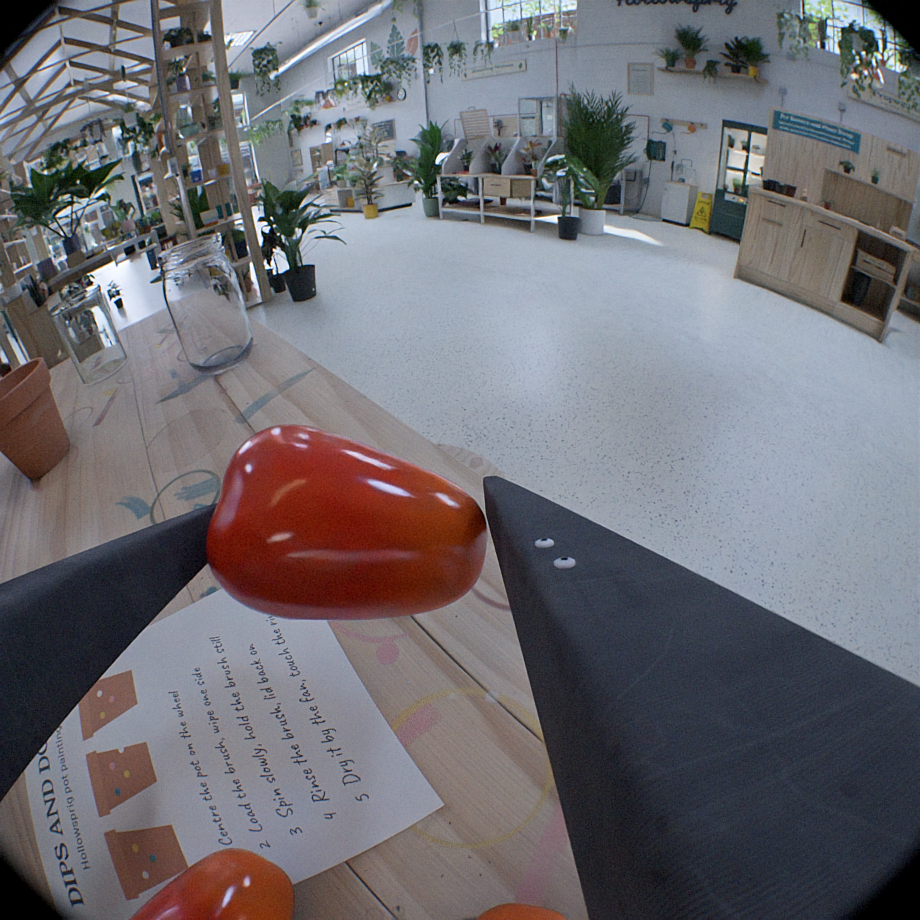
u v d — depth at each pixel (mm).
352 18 6147
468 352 1979
